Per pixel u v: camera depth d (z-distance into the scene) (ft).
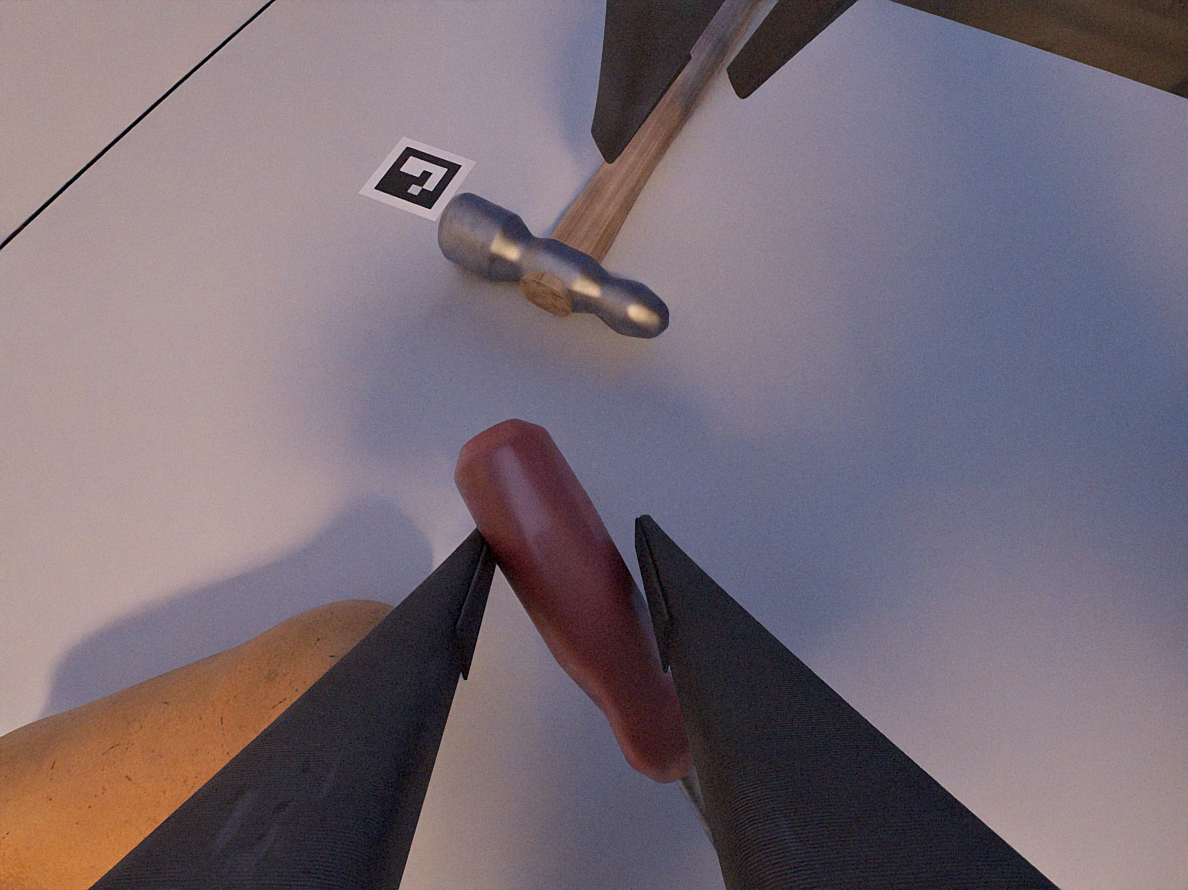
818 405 0.642
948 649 0.541
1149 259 0.755
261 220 0.714
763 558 0.569
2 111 0.628
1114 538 0.593
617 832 0.471
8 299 0.653
